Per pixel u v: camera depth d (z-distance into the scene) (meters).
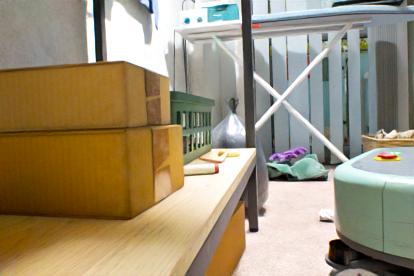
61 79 0.341
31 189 0.349
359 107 2.095
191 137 0.735
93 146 0.328
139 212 0.339
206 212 0.340
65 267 0.223
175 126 0.445
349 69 2.030
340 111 2.113
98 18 1.080
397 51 1.966
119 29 1.342
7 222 0.332
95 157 0.328
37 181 0.346
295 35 1.992
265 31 1.800
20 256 0.244
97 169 0.328
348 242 0.518
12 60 0.794
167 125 0.430
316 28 1.848
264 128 2.185
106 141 0.325
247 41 0.986
